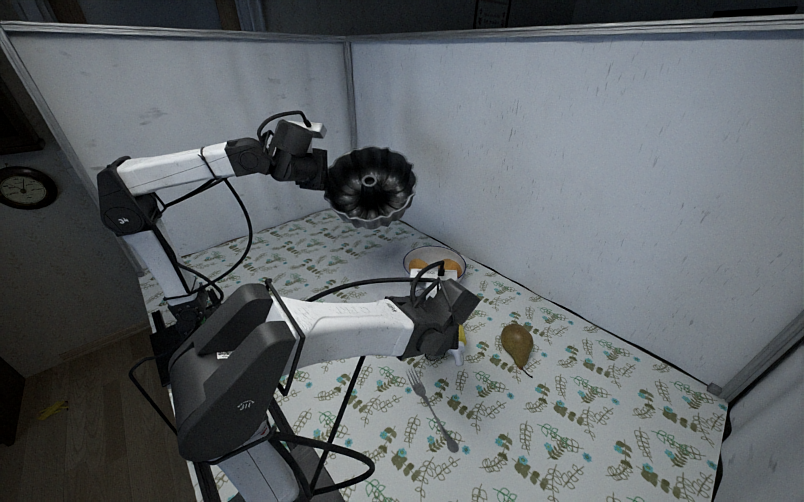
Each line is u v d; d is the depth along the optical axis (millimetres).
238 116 1082
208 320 287
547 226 882
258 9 1651
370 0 2044
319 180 728
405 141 1203
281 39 1055
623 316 814
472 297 471
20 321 1544
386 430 629
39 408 1516
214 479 555
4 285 1453
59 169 1415
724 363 683
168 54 897
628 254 748
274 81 1119
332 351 320
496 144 908
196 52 939
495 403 680
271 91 1124
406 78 1081
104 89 839
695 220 635
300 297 966
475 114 922
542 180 847
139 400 1554
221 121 1058
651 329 778
